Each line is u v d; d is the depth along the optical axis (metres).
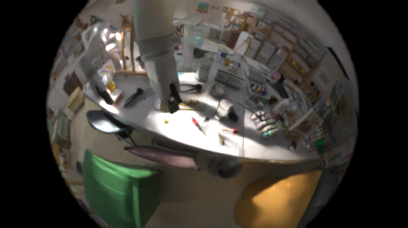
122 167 0.435
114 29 1.242
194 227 0.542
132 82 0.672
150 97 0.629
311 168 1.094
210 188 0.922
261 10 1.475
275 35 1.972
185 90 0.717
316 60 1.142
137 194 0.266
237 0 1.841
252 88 0.787
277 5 0.867
